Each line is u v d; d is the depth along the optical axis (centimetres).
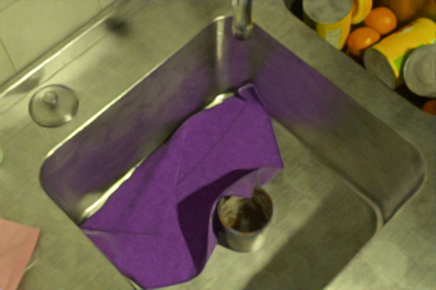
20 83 93.3
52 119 93.5
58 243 86.1
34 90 96.5
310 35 100.2
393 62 104.7
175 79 104.1
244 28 77.8
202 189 109.5
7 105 94.4
